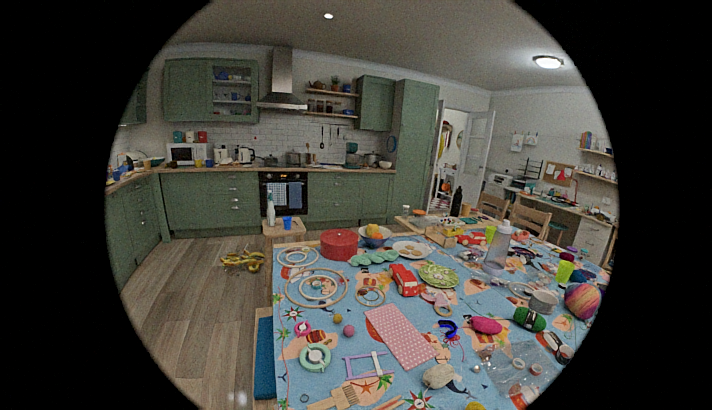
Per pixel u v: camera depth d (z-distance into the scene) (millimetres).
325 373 546
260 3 1622
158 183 2266
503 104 3916
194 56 2446
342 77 3175
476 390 509
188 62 2219
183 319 1477
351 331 655
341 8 1744
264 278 2077
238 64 2426
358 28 2122
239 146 2996
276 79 2694
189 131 2531
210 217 2627
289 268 993
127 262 1690
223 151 2641
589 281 985
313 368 542
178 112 2362
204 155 2550
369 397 493
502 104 3936
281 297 810
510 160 3893
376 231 1244
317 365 551
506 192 3725
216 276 2019
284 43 2577
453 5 1519
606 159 2393
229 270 2117
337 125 3369
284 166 2812
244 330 1482
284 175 2759
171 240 2557
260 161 3156
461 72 3200
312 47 2706
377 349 631
